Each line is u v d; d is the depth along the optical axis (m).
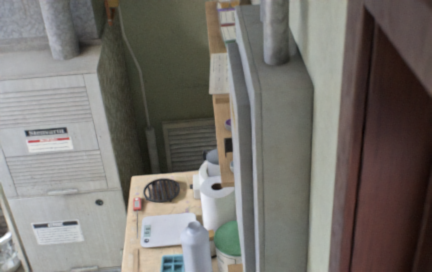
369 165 0.632
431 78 0.381
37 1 2.088
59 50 2.074
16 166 2.232
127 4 2.644
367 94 0.590
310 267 1.066
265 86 0.886
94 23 2.155
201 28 2.736
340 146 0.667
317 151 0.897
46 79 2.025
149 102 2.950
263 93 0.878
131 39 2.744
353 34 0.569
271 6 0.885
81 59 2.093
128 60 2.806
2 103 2.072
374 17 0.497
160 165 3.185
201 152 3.080
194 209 2.062
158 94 2.926
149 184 2.171
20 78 2.017
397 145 0.619
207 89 2.929
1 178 2.259
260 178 0.973
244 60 1.019
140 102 2.946
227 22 1.644
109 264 2.572
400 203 0.668
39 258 2.522
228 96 1.341
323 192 0.875
